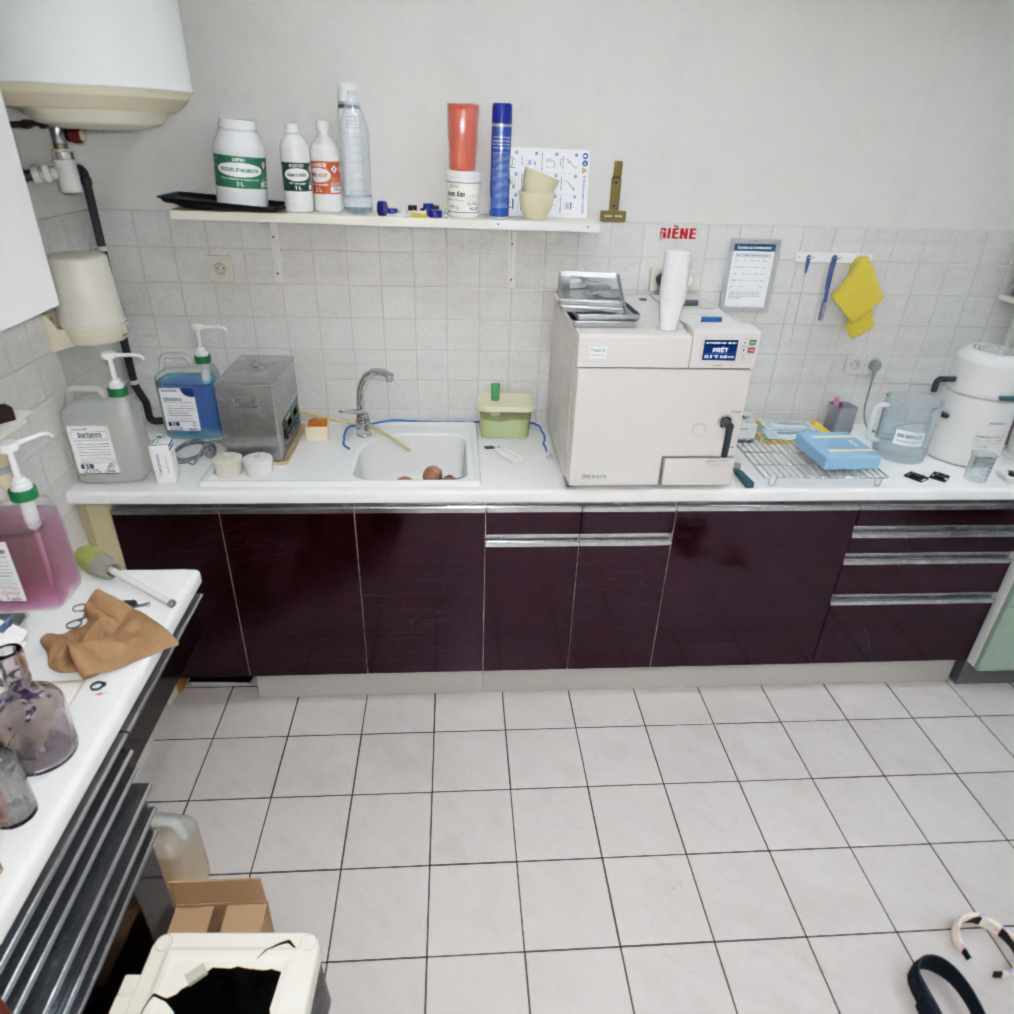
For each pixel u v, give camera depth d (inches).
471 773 87.78
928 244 93.05
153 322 91.22
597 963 68.17
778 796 86.11
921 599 95.87
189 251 87.33
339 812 82.23
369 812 82.35
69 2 51.47
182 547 83.52
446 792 85.16
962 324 98.76
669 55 80.90
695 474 81.84
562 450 84.79
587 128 83.96
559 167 85.38
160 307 90.36
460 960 68.03
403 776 87.05
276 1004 45.25
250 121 76.81
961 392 89.10
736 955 69.23
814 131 85.78
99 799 48.09
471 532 85.22
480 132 83.40
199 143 82.00
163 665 57.69
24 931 40.18
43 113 56.05
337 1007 64.09
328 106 81.07
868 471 86.72
